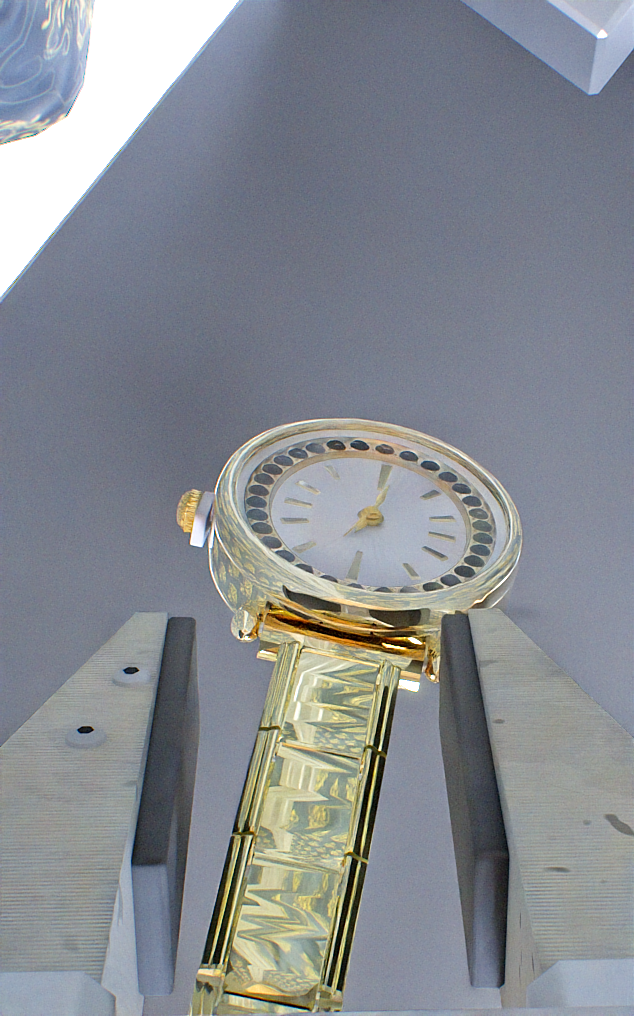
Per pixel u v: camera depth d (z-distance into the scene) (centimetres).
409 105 43.8
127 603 42.9
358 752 13.1
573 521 42.9
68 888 10.1
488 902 11.1
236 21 44.1
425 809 42.4
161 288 43.6
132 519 43.1
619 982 9.0
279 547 14.6
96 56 132.2
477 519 15.7
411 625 14.1
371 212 43.6
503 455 43.0
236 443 43.2
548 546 42.8
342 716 13.2
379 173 43.7
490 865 11.0
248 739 42.6
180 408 43.3
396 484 16.1
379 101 43.9
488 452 43.1
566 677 12.7
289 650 13.7
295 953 11.8
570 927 9.8
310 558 14.7
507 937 11.2
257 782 12.6
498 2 42.4
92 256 43.7
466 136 43.7
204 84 44.0
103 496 43.1
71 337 43.5
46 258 43.7
